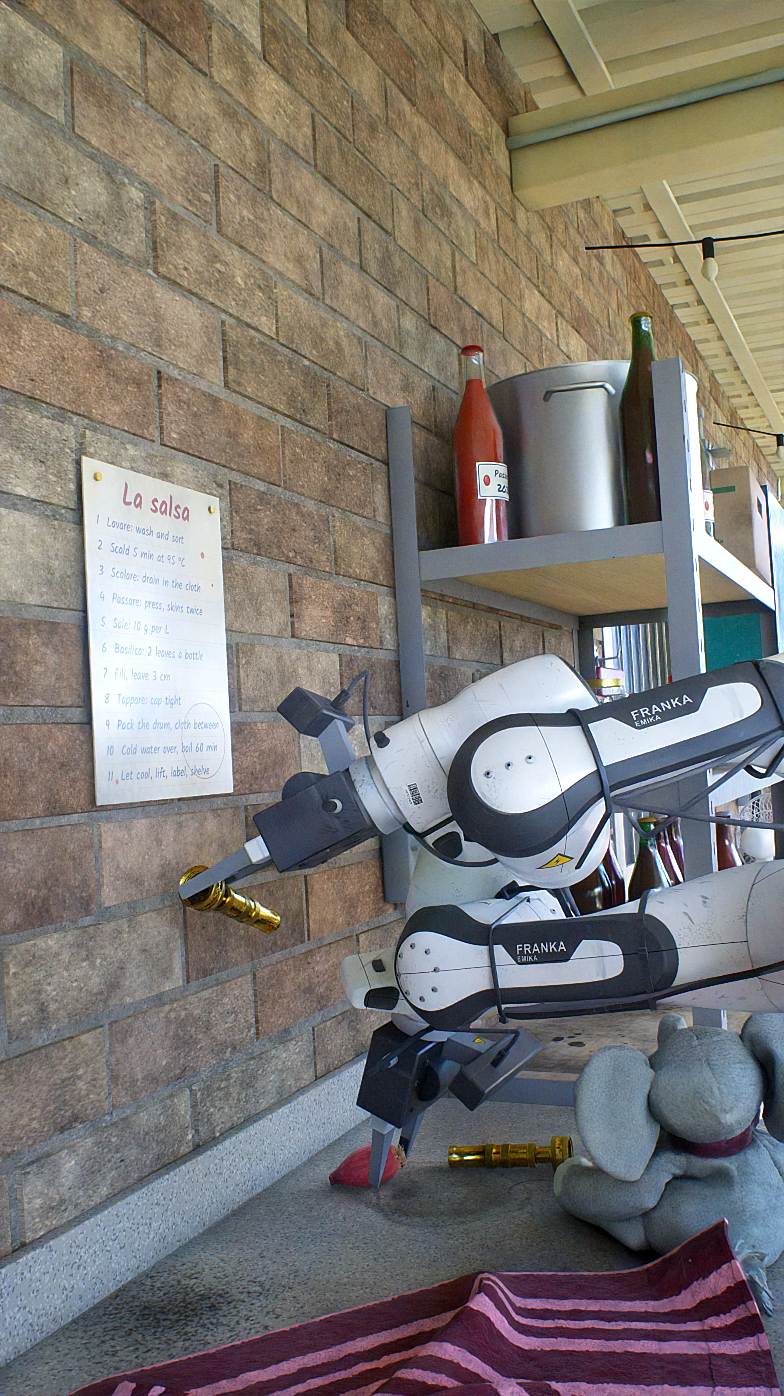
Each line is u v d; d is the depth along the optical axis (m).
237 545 1.258
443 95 1.944
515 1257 0.992
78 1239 0.929
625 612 2.391
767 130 2.047
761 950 0.812
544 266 2.411
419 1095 1.110
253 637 1.281
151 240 1.151
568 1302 0.895
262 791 1.267
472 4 2.101
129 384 1.099
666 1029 1.045
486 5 2.105
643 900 0.873
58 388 1.006
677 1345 0.819
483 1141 1.296
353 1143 1.313
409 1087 1.085
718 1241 0.888
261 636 1.297
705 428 4.195
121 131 1.111
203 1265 1.009
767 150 2.117
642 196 2.942
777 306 3.747
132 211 1.121
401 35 1.777
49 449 0.990
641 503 1.536
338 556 1.473
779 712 0.812
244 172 1.319
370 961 1.114
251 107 1.340
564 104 2.198
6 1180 0.891
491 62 2.184
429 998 0.949
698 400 4.075
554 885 0.927
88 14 1.074
